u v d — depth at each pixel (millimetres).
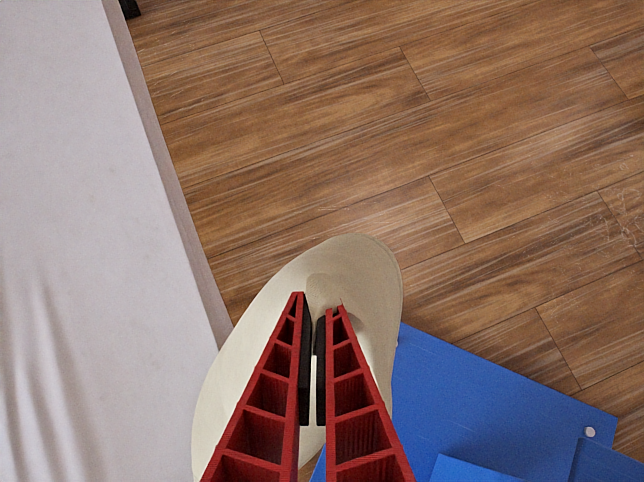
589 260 1089
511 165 1168
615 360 1014
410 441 940
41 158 301
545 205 1134
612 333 1034
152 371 259
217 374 202
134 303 271
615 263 1088
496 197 1138
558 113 1222
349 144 1179
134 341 264
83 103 316
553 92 1243
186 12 1310
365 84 1241
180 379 258
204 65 1251
